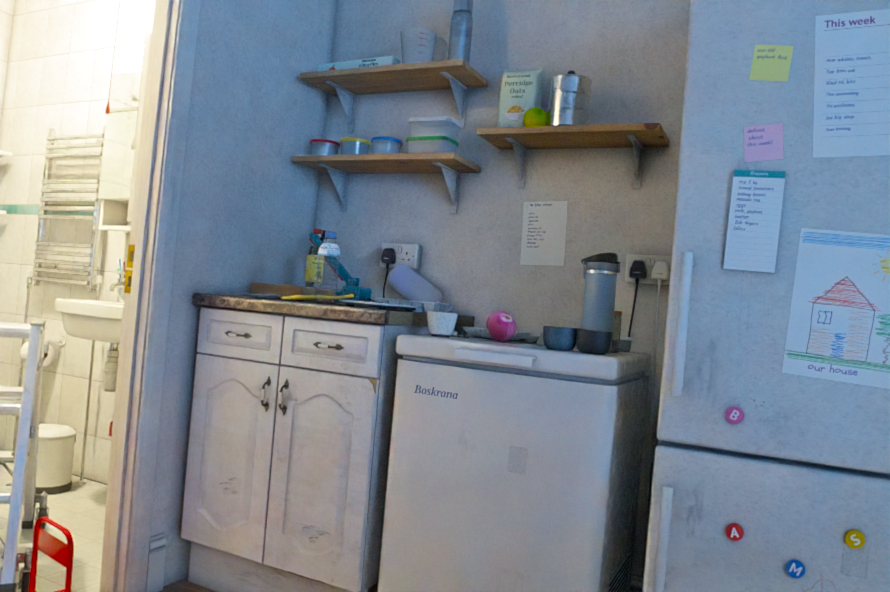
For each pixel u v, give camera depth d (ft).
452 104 8.074
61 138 10.661
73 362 10.654
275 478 6.500
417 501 5.872
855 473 4.458
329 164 8.122
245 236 7.691
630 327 6.899
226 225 7.415
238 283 7.644
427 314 6.201
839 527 4.417
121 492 6.528
